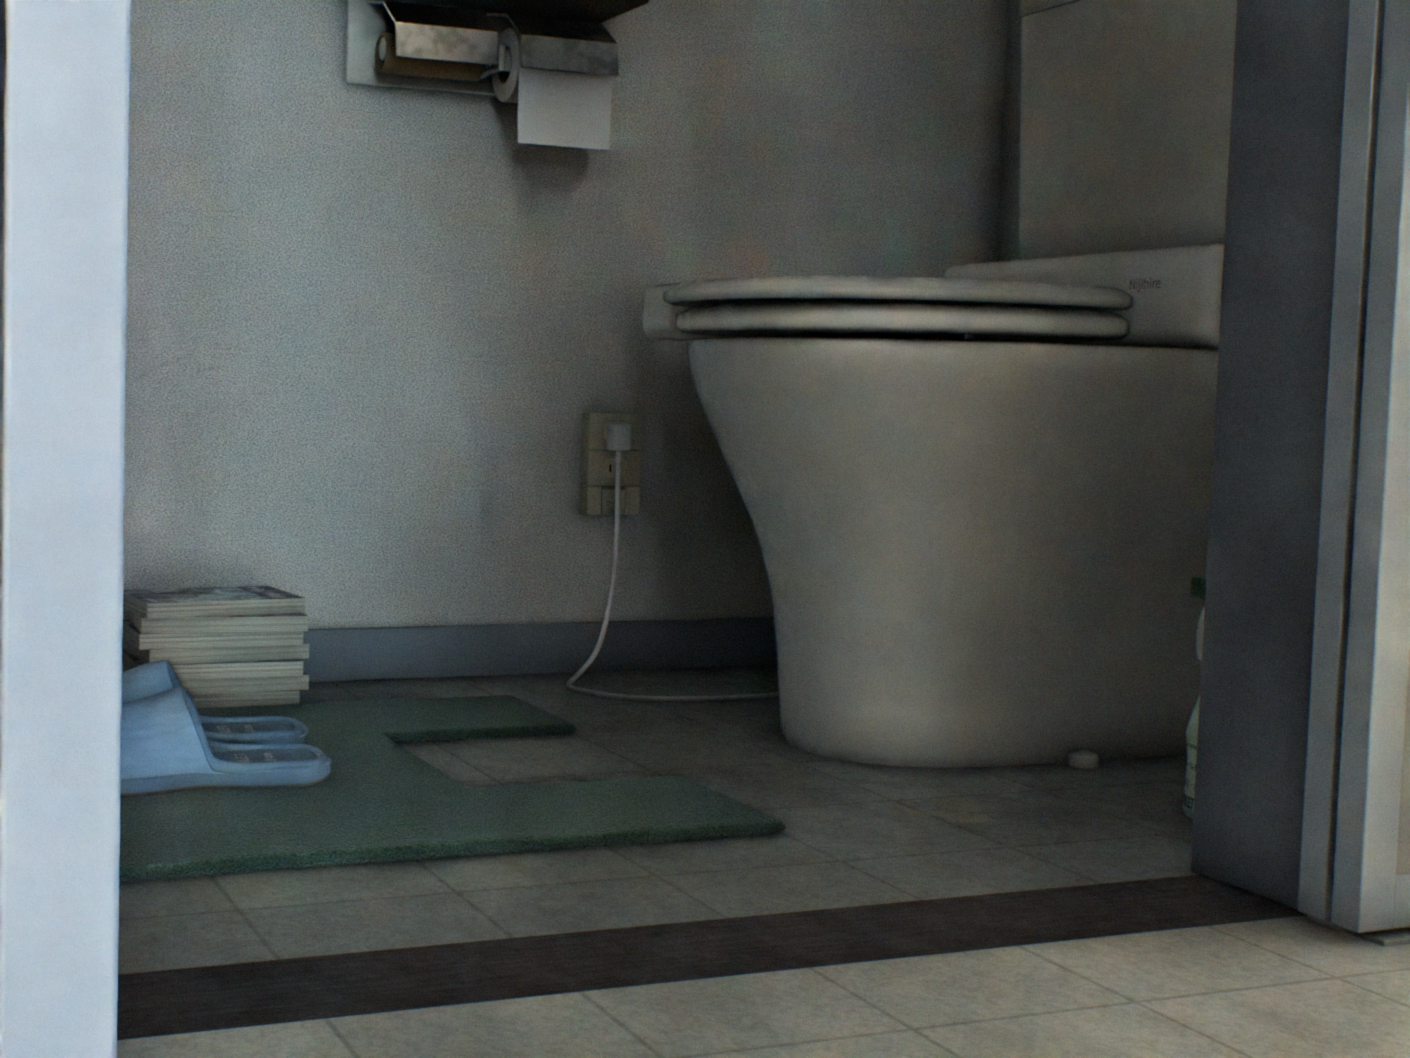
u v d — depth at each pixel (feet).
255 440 6.416
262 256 6.378
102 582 1.046
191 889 3.886
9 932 1.041
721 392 5.364
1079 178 6.029
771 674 6.975
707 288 5.211
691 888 3.991
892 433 5.067
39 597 1.034
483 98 6.626
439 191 6.592
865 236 7.235
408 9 6.202
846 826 4.590
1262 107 4.032
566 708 6.142
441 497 6.679
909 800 4.898
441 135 6.579
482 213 6.656
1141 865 4.282
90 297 1.032
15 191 1.013
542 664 6.849
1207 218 5.488
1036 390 5.058
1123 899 3.990
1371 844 3.685
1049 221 6.177
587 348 6.843
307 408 6.475
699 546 7.071
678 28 6.882
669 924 3.722
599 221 6.823
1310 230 3.904
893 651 5.285
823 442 5.138
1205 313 5.178
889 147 7.245
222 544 6.401
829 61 7.121
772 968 3.457
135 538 6.291
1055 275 5.783
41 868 1.045
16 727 1.035
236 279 6.351
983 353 4.997
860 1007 3.252
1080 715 5.441
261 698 6.030
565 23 6.424
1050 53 6.154
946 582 5.231
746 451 5.384
